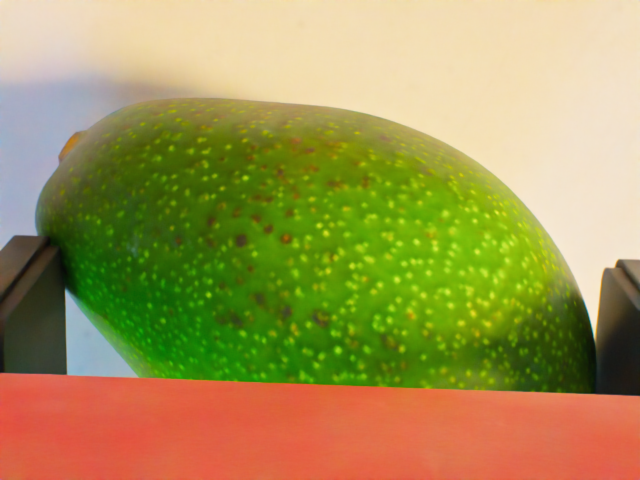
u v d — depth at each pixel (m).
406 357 0.153
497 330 0.156
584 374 0.167
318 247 0.156
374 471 0.090
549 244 0.170
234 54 0.209
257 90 0.209
